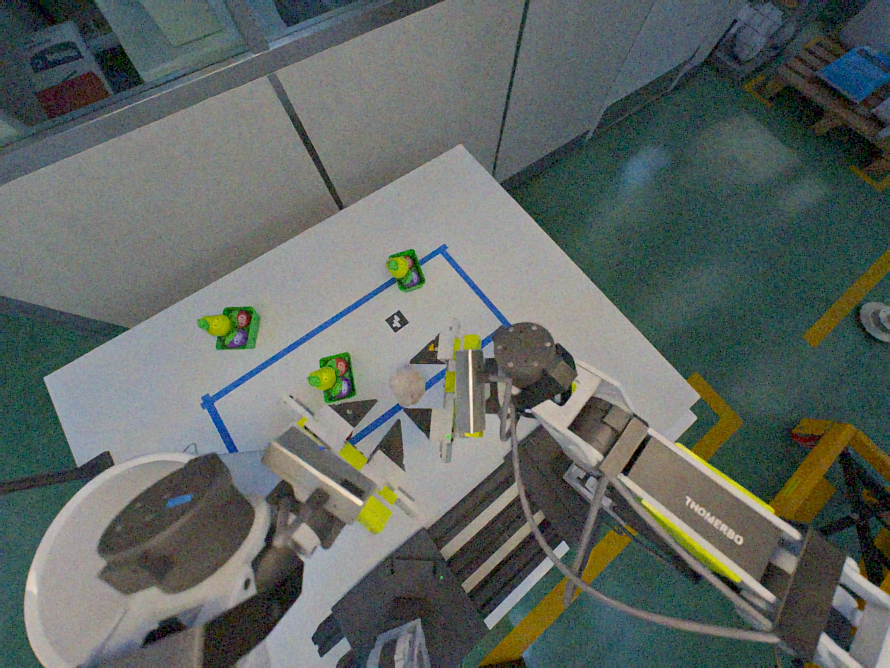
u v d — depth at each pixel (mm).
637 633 1249
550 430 302
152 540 154
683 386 750
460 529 605
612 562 1321
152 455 423
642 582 1303
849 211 1953
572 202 1887
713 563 240
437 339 419
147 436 669
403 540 630
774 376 1602
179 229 849
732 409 1541
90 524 432
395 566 569
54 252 714
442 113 1094
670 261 1788
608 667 1212
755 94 2245
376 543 626
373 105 908
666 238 1835
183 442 668
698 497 260
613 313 802
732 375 1595
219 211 878
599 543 1340
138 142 649
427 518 643
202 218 864
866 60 2013
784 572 268
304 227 1124
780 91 2267
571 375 263
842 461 1281
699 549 244
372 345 750
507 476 643
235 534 188
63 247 717
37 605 374
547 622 1248
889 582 844
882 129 1994
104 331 1531
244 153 795
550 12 1031
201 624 142
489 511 652
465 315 783
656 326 1660
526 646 1221
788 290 1761
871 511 1050
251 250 1060
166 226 822
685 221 1878
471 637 549
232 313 704
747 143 2095
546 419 281
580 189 1919
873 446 1297
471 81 1059
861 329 1705
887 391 1602
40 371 1462
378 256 824
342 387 663
